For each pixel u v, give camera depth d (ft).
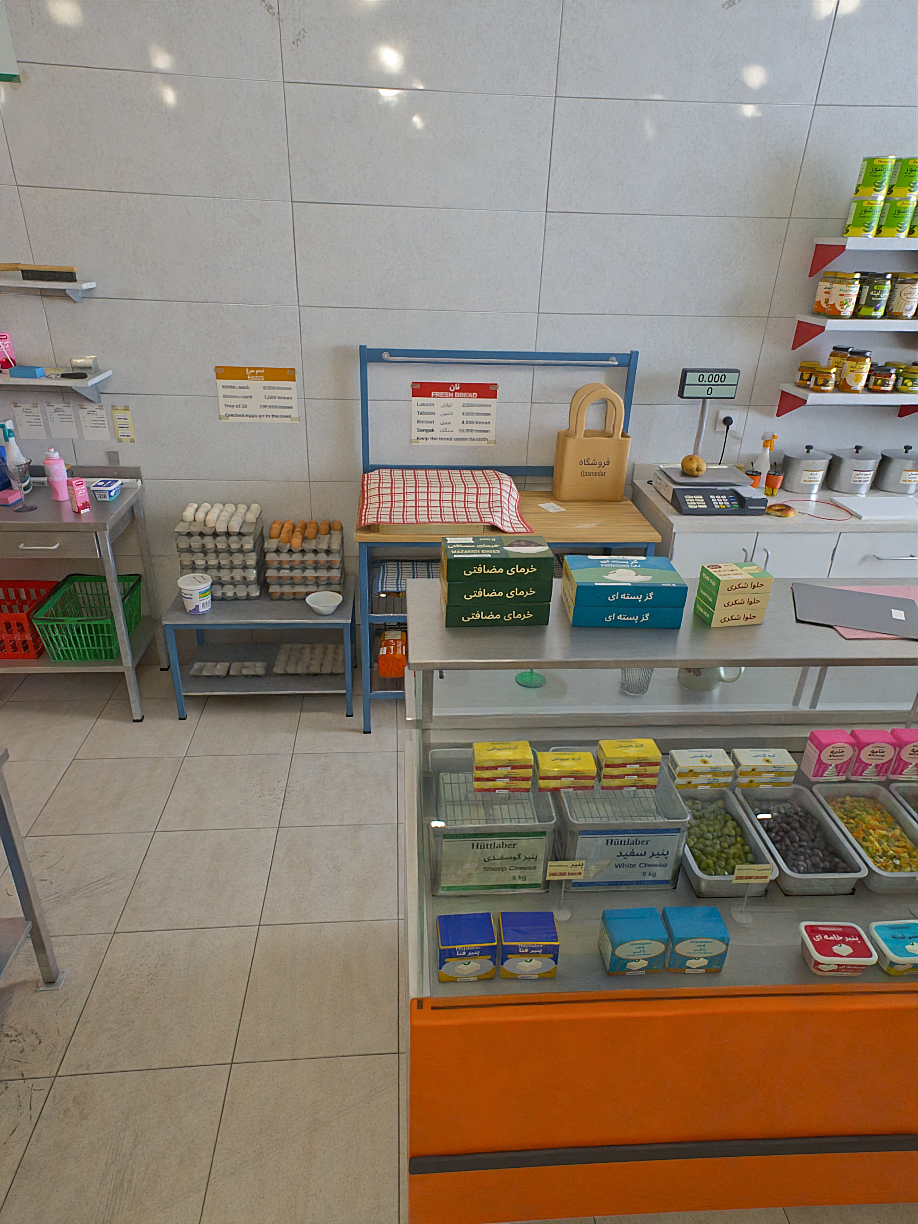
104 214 8.823
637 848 4.886
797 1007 4.249
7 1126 5.757
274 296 9.322
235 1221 5.255
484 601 4.414
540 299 9.555
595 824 4.770
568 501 10.146
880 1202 5.176
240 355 9.596
